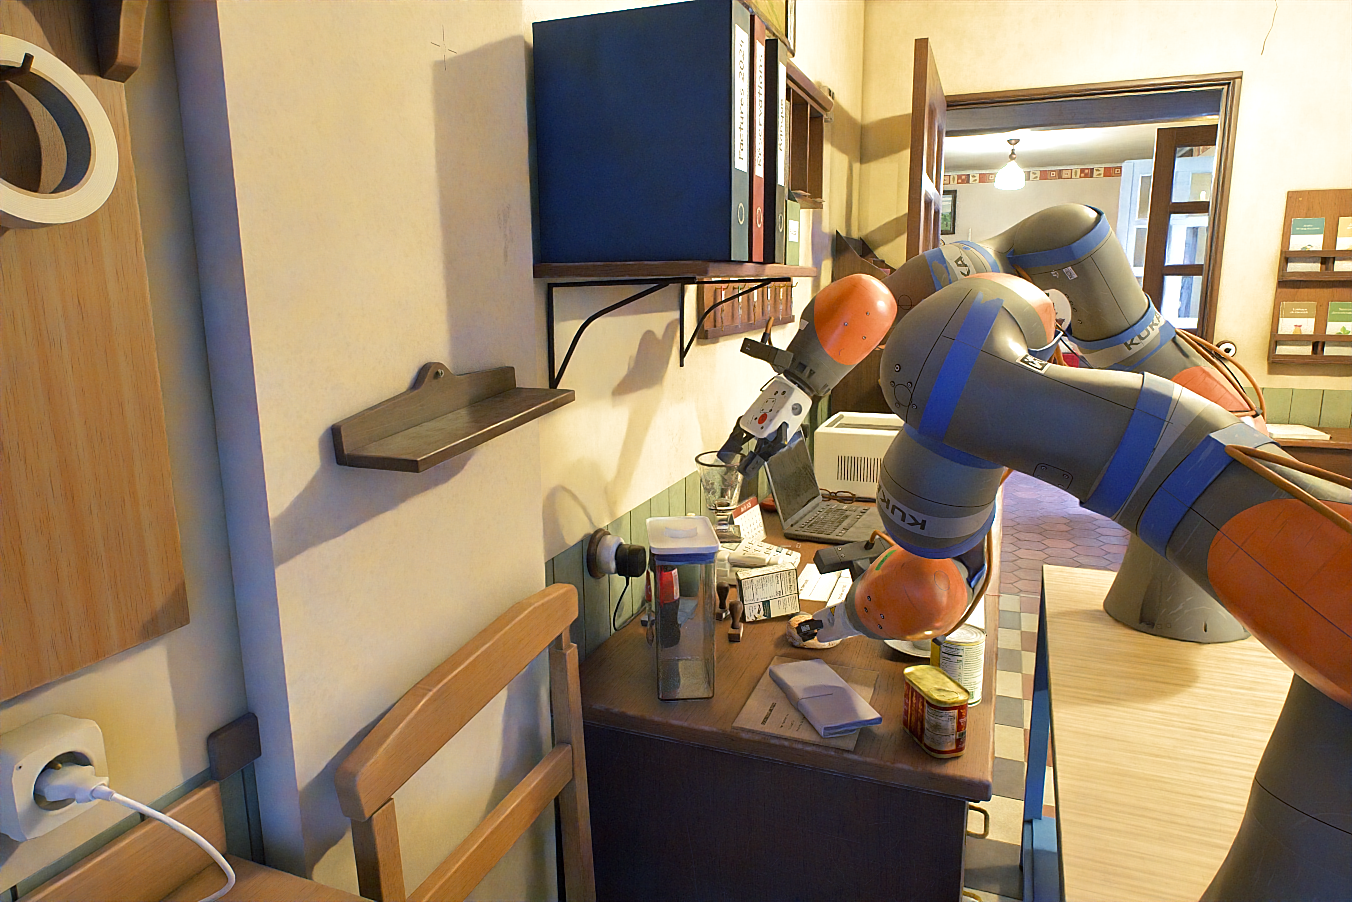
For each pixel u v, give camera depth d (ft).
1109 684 4.310
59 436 1.926
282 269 2.343
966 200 29.820
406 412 2.804
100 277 1.991
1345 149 9.773
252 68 2.210
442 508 3.088
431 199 2.923
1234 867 2.482
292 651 2.461
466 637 3.280
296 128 2.357
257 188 2.249
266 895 2.272
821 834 3.842
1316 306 10.113
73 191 1.778
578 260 3.799
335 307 2.536
